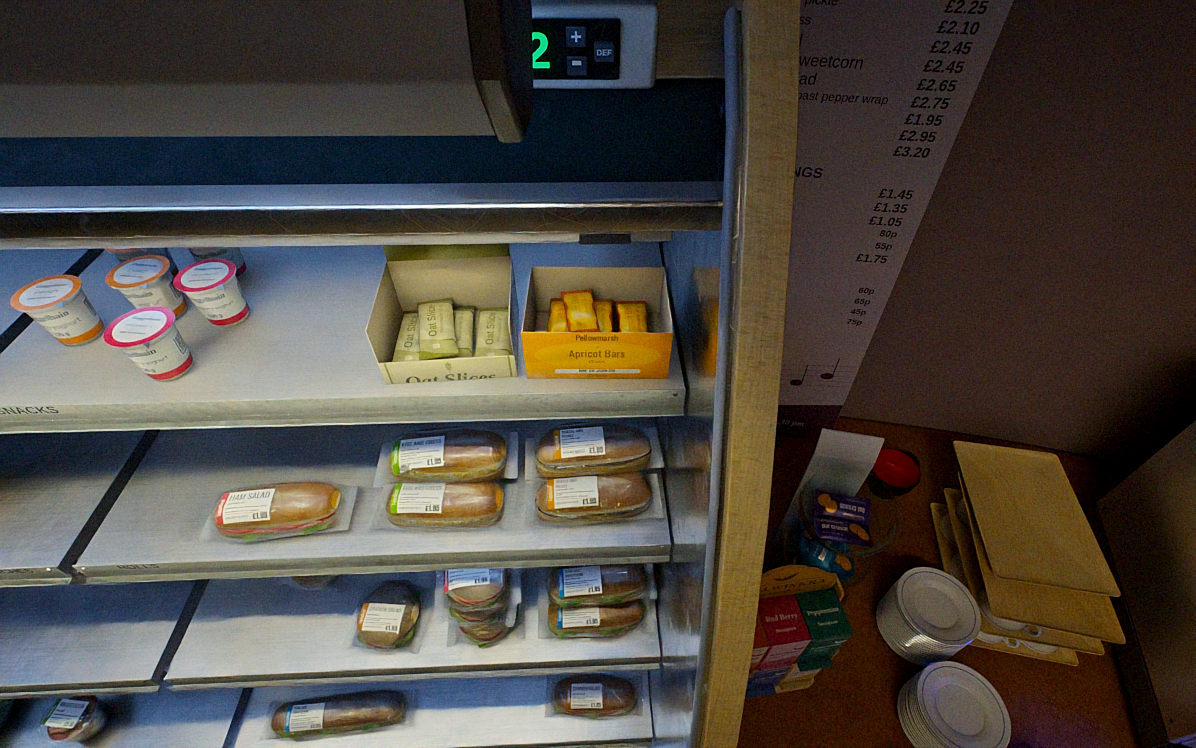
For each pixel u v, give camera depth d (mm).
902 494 1379
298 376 682
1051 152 1039
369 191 500
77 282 688
